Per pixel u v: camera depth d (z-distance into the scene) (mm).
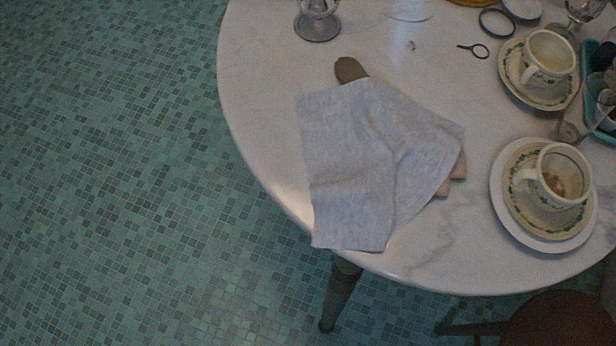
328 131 709
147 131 1578
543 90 732
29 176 1517
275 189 676
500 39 783
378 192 637
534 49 731
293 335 1324
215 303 1359
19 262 1398
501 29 793
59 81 1668
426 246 642
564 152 618
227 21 795
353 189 628
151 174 1517
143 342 1311
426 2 814
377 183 639
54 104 1628
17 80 1678
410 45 774
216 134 1571
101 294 1364
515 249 638
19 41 1757
